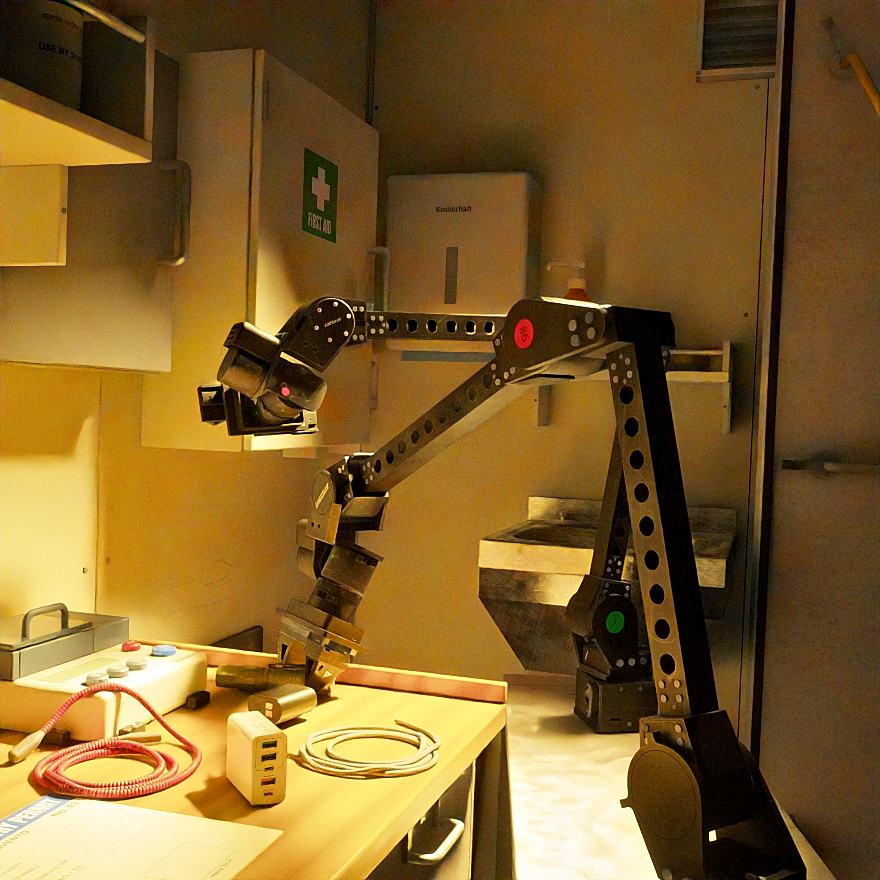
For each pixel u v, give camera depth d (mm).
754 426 1988
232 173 1430
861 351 1685
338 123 1653
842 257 1683
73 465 1351
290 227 1510
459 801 1152
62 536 1336
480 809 2176
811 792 1713
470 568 2172
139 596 1503
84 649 1135
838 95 1676
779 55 1692
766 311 1712
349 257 1718
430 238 2041
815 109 1679
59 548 1332
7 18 867
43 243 986
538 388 2016
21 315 1097
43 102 818
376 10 2212
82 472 1369
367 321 1263
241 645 1766
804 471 1698
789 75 1676
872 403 1687
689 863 751
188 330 1456
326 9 2007
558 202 2098
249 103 1419
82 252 1187
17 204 994
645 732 801
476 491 2164
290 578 1970
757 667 1709
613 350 854
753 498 1991
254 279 1424
